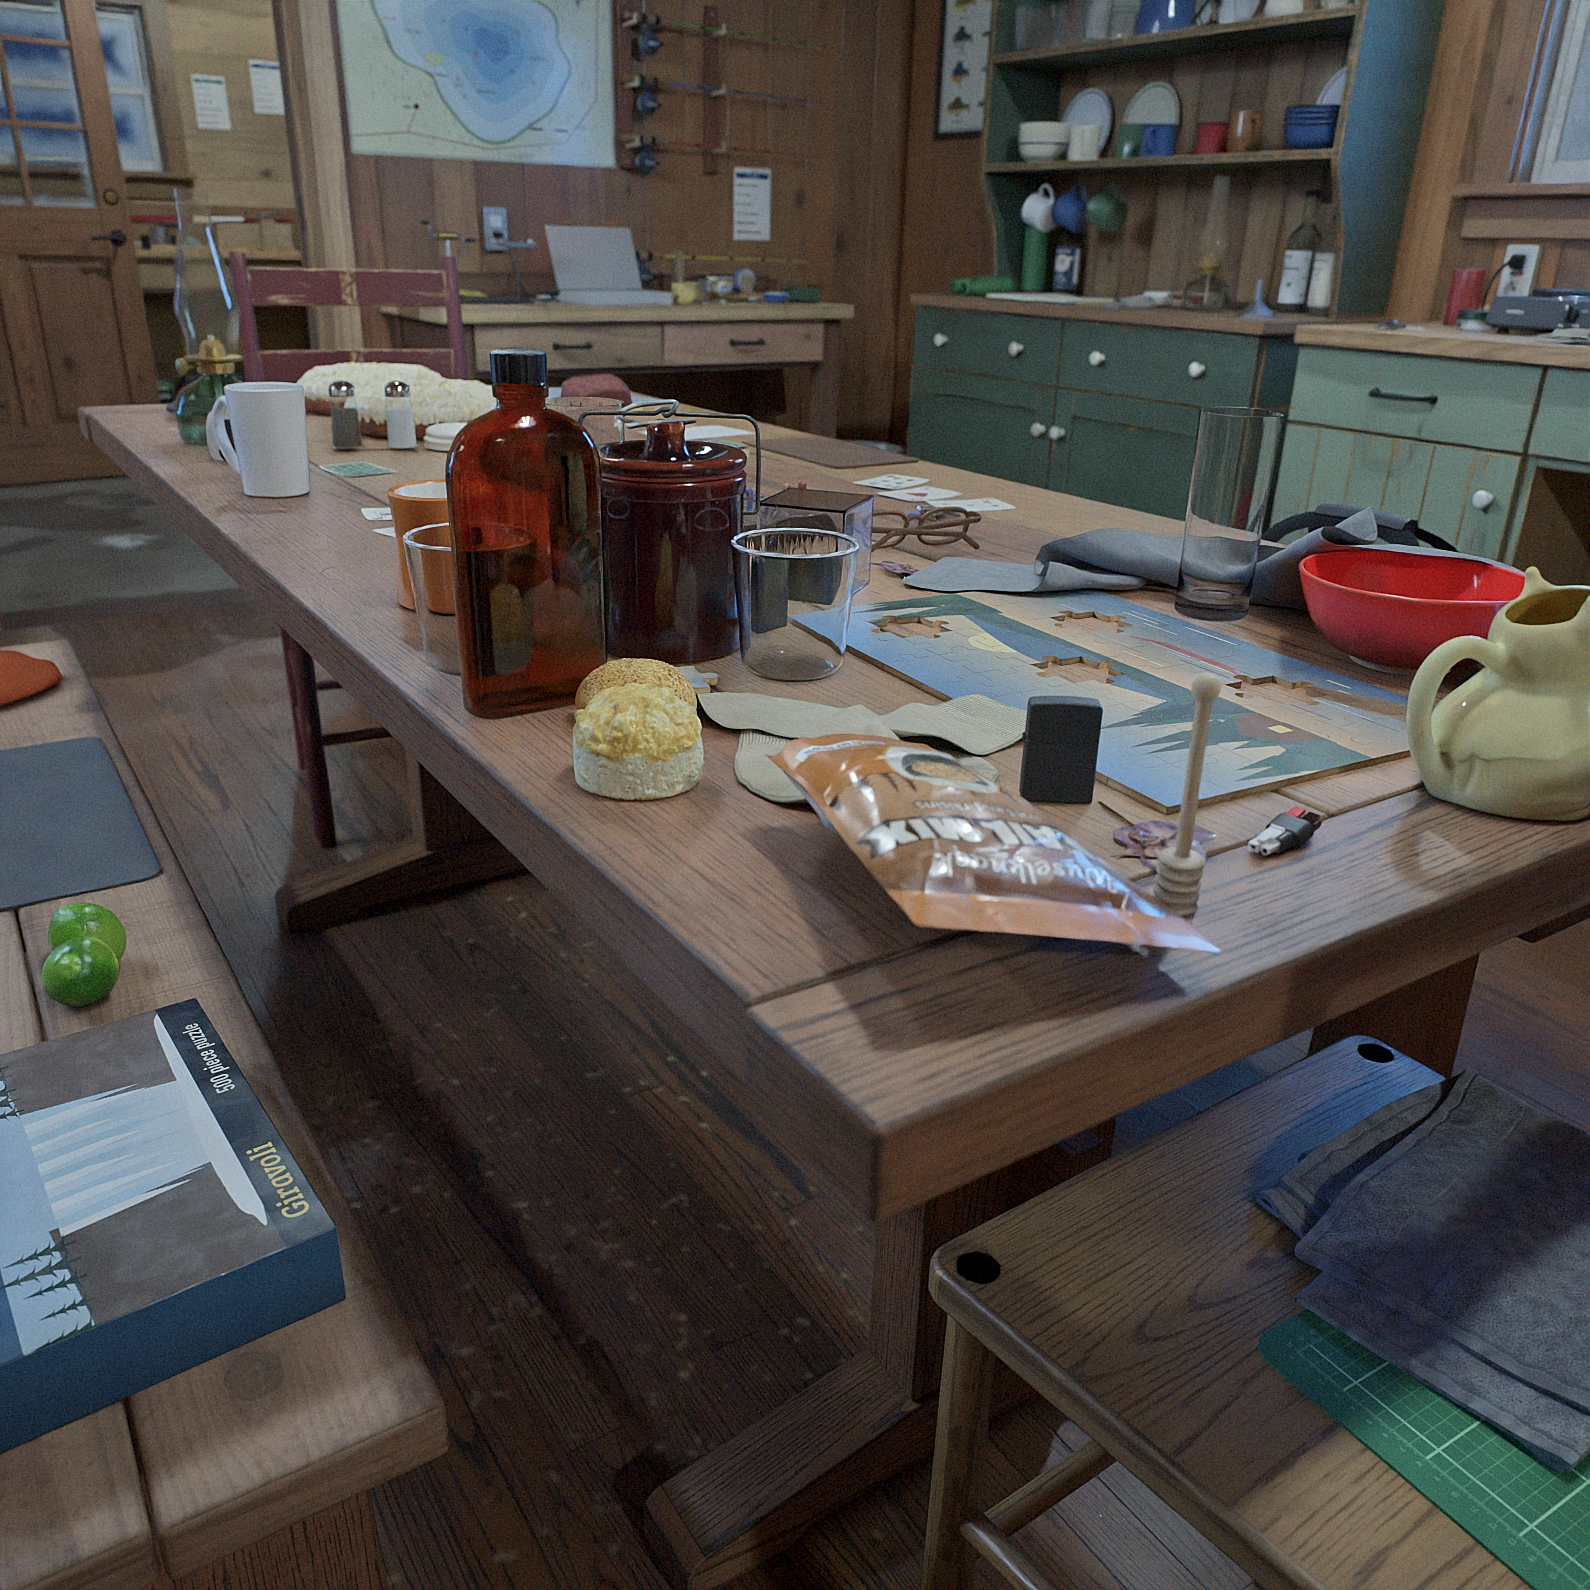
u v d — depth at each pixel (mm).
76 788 1453
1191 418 3182
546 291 3939
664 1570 1104
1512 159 2906
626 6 3879
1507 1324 740
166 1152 812
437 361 2575
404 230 3771
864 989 524
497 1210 1501
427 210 3786
